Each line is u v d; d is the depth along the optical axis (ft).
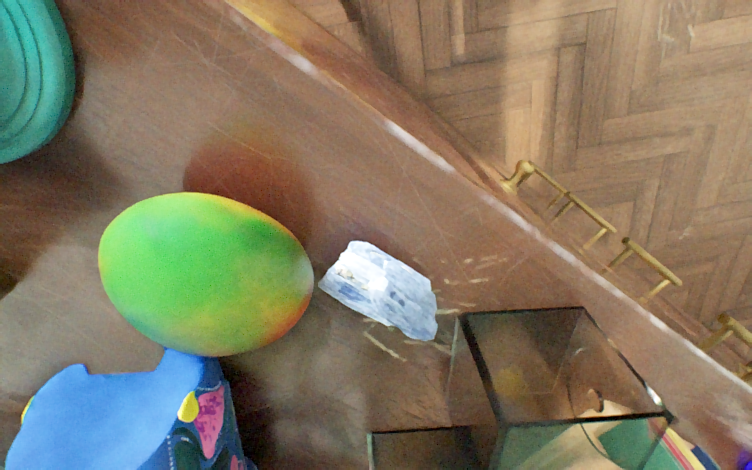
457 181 0.634
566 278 0.746
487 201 0.656
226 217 0.443
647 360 0.879
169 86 0.535
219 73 0.531
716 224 4.141
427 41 3.091
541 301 0.770
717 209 4.050
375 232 0.668
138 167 0.586
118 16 0.491
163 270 0.403
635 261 4.308
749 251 4.351
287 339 0.769
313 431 0.917
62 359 0.759
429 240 0.684
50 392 0.523
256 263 0.459
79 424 0.483
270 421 0.889
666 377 0.913
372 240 0.676
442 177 0.628
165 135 0.566
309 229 0.657
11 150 0.532
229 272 0.433
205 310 0.434
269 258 0.475
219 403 0.577
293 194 0.625
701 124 3.581
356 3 2.930
